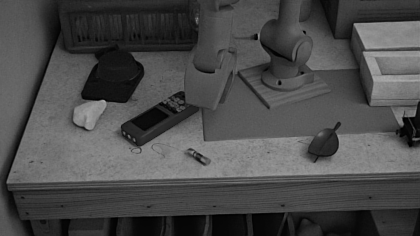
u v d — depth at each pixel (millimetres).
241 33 1646
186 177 1196
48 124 1338
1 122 1234
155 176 1199
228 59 1212
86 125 1304
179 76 1483
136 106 1386
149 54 1566
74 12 1502
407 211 2076
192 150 1240
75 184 1198
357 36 1505
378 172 1201
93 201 1233
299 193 1235
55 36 1698
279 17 1342
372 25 1529
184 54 1564
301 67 1434
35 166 1228
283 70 1392
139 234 1876
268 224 1682
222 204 1247
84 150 1265
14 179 1198
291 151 1253
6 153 1260
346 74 1478
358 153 1246
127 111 1372
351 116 1344
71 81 1472
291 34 1337
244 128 1316
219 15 1165
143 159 1240
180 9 1505
